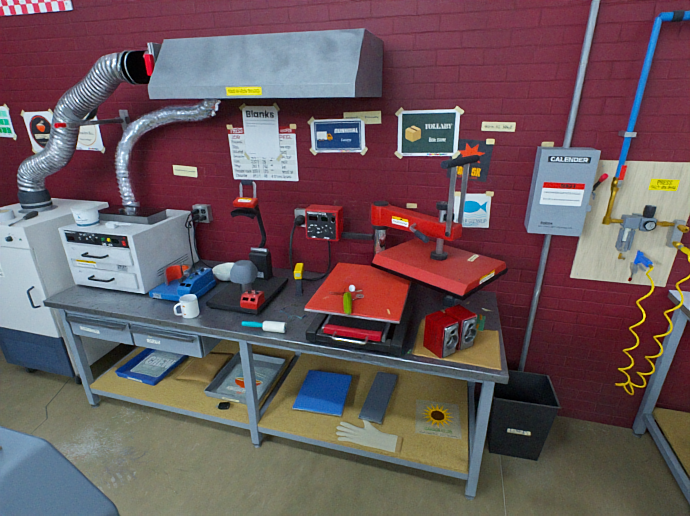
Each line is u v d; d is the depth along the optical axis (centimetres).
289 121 216.3
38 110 260.3
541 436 200.5
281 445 219.4
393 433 203.9
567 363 224.2
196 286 211.9
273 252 251.0
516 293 217.2
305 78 153.7
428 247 199.9
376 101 200.0
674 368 208.7
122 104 241.2
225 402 221.7
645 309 201.6
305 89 153.8
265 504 187.6
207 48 170.6
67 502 56.3
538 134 185.6
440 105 192.6
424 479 199.2
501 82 181.9
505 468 204.7
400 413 216.8
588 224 192.7
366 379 243.2
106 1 219.6
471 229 210.9
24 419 238.9
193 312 195.9
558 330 218.4
